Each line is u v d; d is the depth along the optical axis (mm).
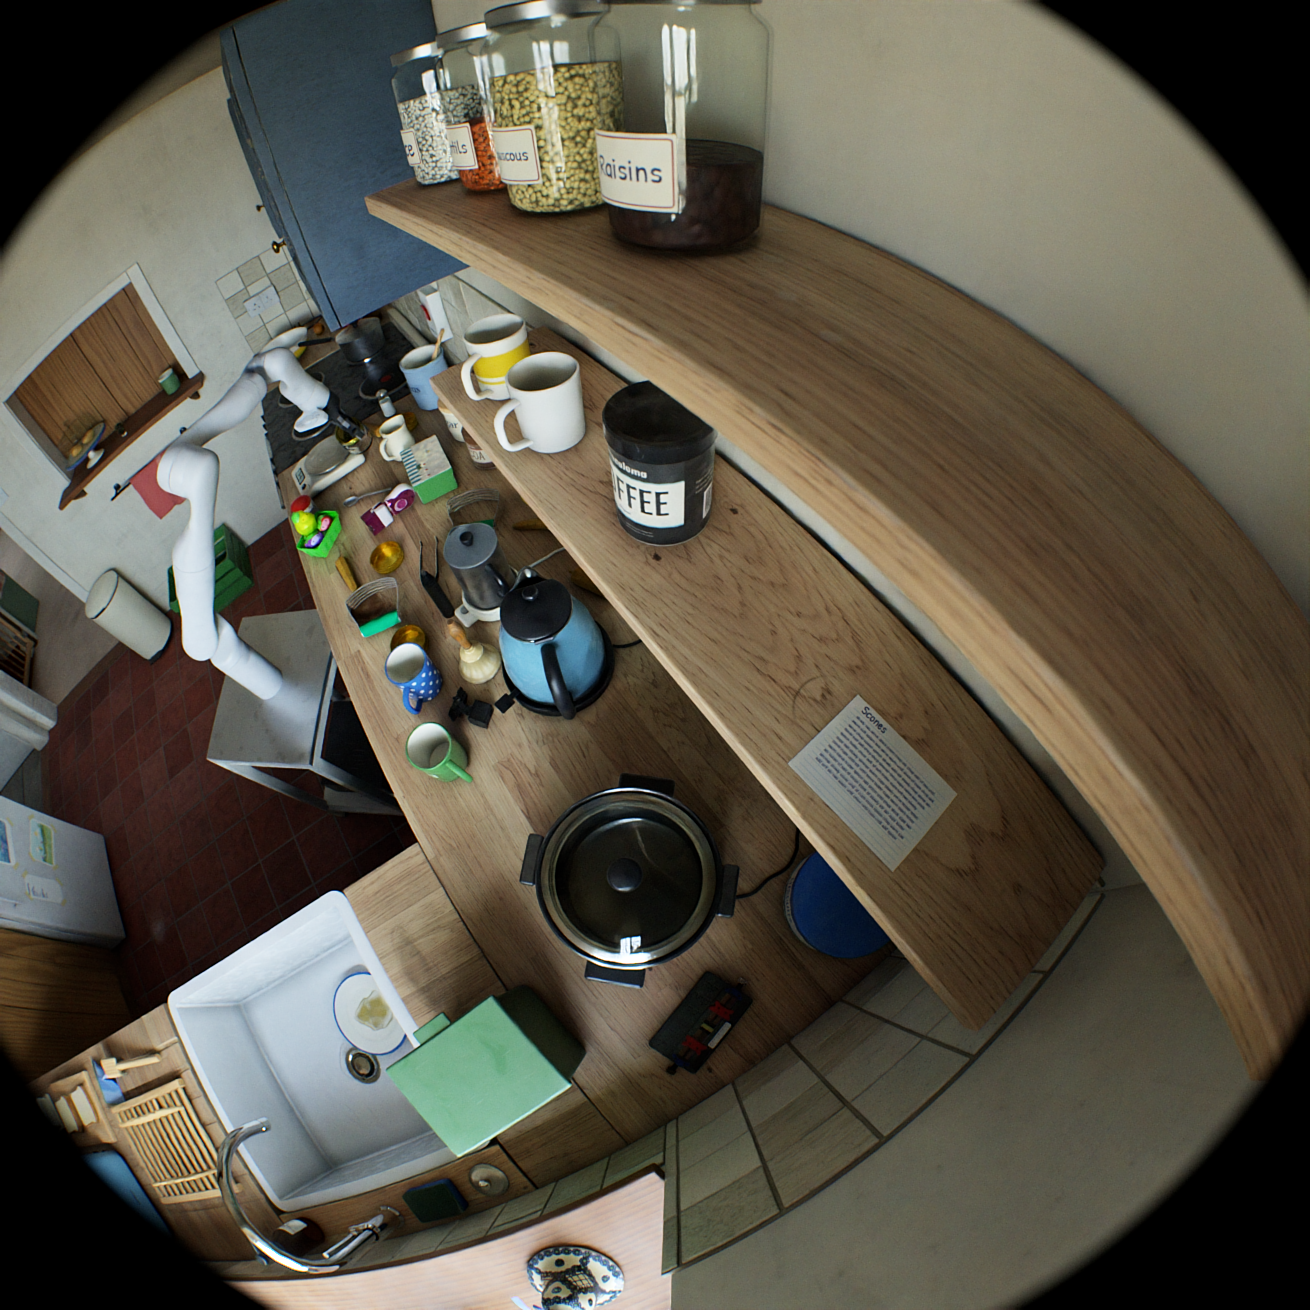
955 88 144
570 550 546
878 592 500
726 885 641
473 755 905
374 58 367
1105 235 145
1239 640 129
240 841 1695
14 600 2124
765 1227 263
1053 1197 122
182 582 783
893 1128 300
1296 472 114
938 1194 193
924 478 165
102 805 1739
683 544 527
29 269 648
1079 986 291
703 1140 490
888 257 256
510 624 786
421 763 854
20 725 1681
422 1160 576
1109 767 120
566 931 617
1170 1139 92
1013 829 382
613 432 422
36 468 1209
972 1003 319
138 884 1575
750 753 430
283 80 317
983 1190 169
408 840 1709
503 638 827
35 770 1814
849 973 710
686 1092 638
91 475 1388
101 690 2046
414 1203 504
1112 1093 162
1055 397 191
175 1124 506
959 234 218
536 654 805
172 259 1153
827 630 477
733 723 442
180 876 1611
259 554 2366
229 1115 571
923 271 257
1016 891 357
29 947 873
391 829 1728
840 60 176
